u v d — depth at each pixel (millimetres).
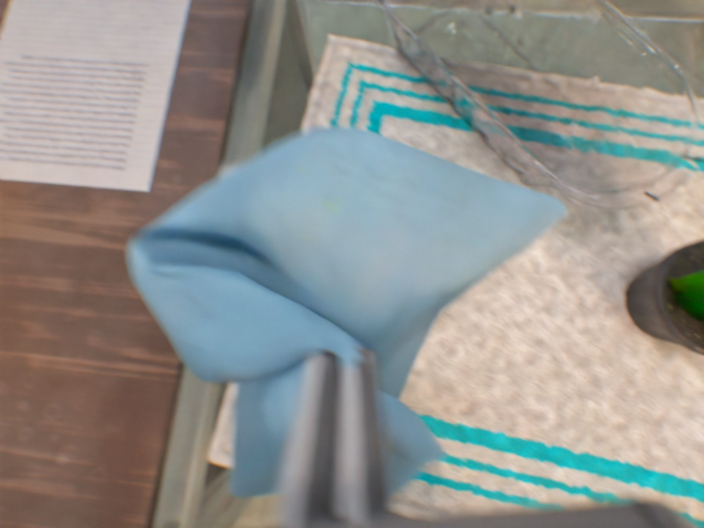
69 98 314
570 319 258
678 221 268
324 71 304
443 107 293
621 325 256
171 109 308
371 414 80
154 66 317
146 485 254
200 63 315
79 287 282
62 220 294
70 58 322
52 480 257
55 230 292
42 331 277
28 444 262
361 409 82
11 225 295
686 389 247
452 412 250
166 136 304
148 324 275
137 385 267
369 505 60
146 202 293
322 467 67
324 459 69
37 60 323
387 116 294
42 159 304
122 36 324
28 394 269
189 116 306
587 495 237
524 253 269
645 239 267
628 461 240
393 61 303
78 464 258
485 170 282
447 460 245
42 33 328
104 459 258
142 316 276
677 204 270
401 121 293
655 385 248
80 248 288
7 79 320
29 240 292
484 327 260
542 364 254
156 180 297
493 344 257
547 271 265
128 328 275
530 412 248
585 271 264
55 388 269
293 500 61
